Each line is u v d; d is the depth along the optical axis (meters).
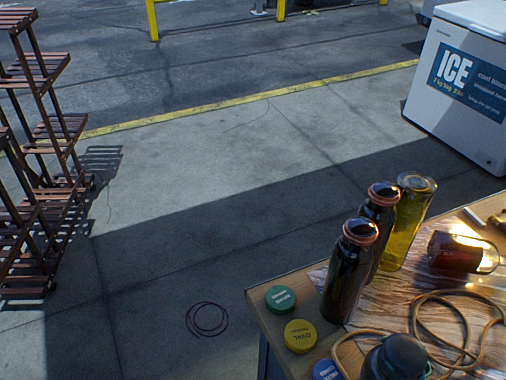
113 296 1.900
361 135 2.947
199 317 1.812
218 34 4.567
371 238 0.641
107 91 3.510
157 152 2.798
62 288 1.937
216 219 2.290
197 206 2.374
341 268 0.689
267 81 3.641
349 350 0.761
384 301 0.841
